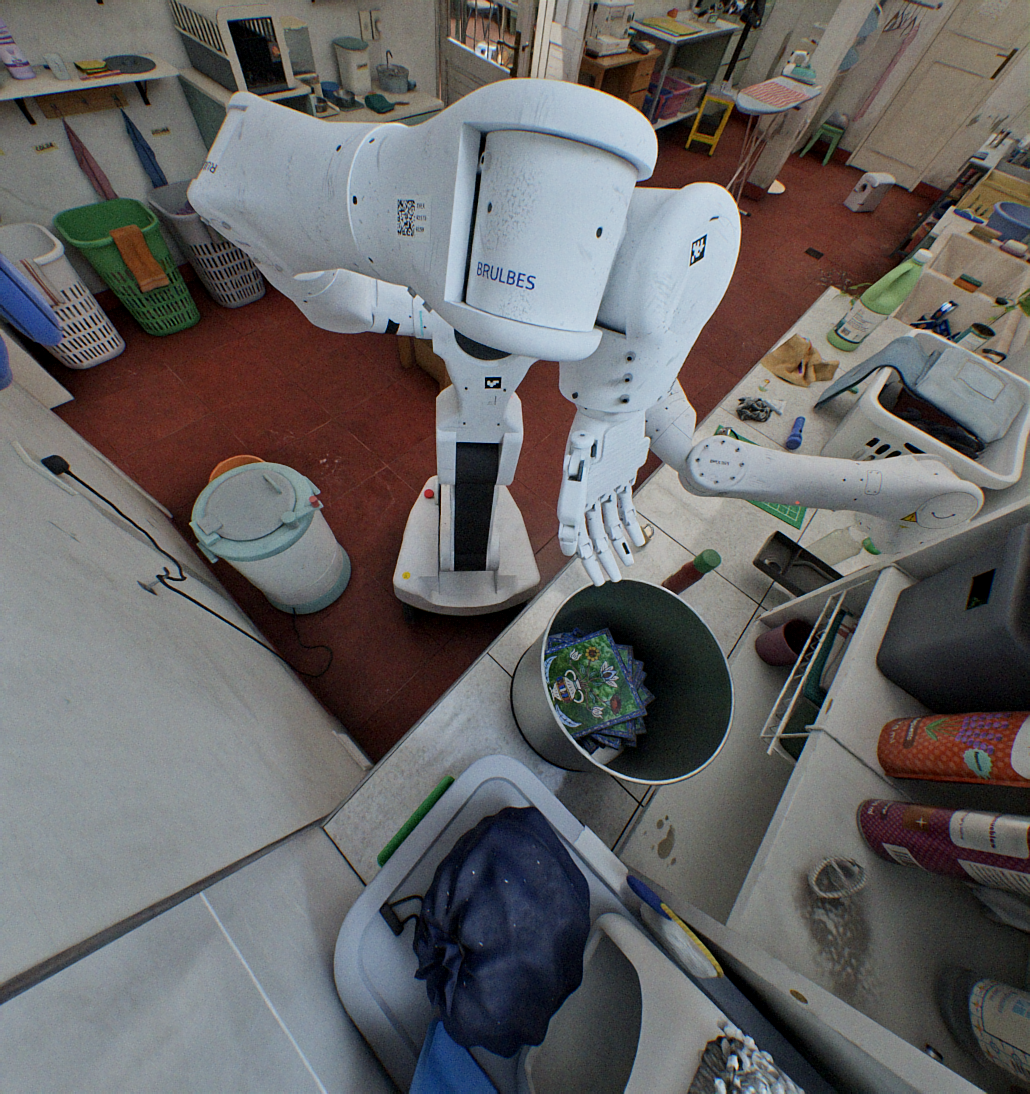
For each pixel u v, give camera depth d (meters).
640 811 0.715
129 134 2.061
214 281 2.428
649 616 0.661
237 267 2.478
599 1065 0.372
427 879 0.426
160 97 2.082
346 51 2.366
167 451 2.045
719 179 4.391
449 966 0.308
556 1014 0.375
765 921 0.399
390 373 2.472
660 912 0.384
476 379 0.748
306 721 1.110
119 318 2.453
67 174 2.021
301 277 0.432
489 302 0.198
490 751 0.735
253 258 0.380
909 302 2.013
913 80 4.350
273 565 1.322
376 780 0.696
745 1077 0.222
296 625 1.708
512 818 0.404
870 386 1.039
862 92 4.604
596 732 0.662
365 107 2.460
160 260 2.356
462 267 0.207
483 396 0.792
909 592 0.575
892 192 4.737
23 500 0.645
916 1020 0.376
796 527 1.048
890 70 4.284
